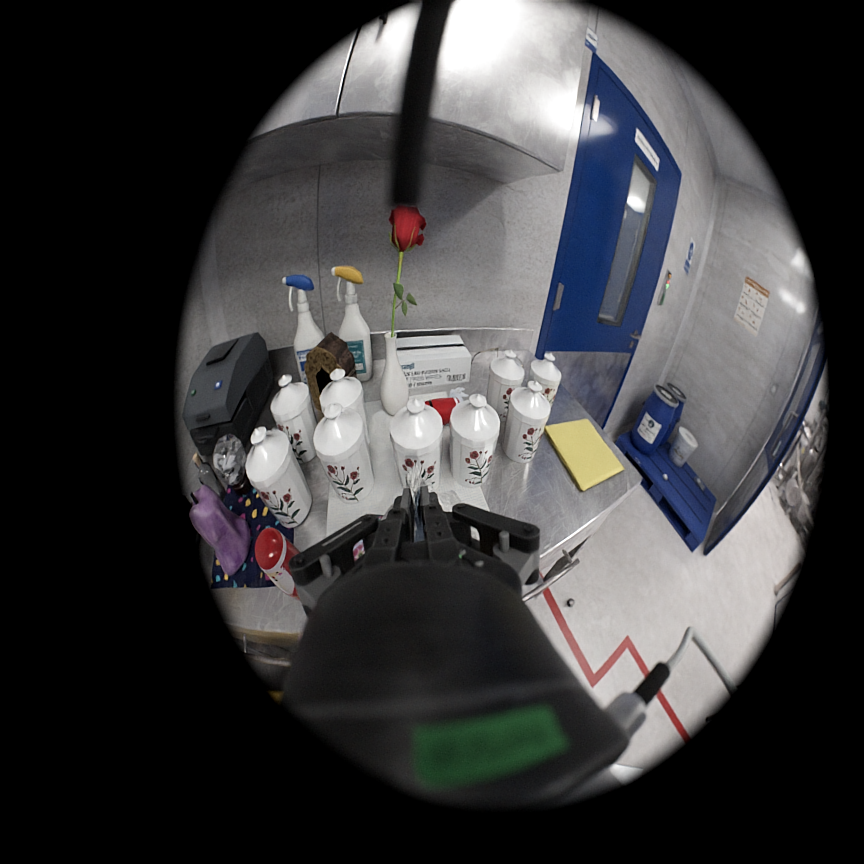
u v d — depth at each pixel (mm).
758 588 773
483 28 143
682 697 445
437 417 343
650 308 1374
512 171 469
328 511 277
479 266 722
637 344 1509
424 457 308
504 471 437
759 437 1105
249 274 317
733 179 823
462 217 608
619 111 537
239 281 299
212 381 187
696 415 1800
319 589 55
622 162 695
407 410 325
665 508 1527
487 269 741
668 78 404
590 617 918
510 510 374
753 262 944
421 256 614
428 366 565
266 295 386
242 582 118
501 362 507
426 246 605
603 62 375
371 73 135
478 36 153
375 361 631
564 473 463
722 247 1226
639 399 2086
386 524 91
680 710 387
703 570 1078
